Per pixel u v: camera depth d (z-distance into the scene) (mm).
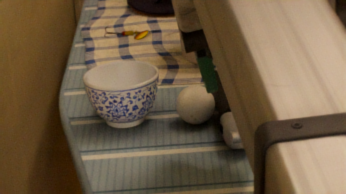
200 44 801
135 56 1172
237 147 873
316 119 404
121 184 837
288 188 369
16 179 1184
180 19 785
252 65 466
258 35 490
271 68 461
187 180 834
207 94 937
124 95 922
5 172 1122
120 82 998
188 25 787
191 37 795
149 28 1283
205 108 932
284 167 379
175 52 1176
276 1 523
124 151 904
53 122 1504
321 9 512
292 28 495
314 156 384
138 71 992
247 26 499
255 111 456
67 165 1628
